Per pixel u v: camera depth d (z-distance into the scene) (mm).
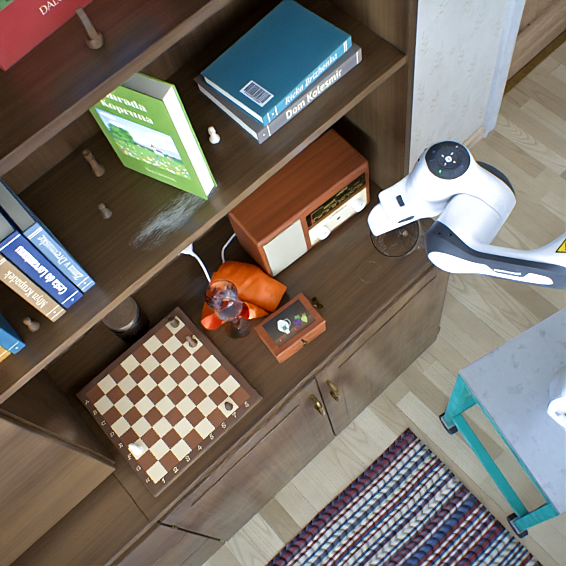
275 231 1415
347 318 1510
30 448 1107
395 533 2019
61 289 999
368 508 2057
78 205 1118
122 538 1377
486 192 1079
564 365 1583
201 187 1054
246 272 1534
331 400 1726
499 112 2589
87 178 1138
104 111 982
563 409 1520
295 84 1095
